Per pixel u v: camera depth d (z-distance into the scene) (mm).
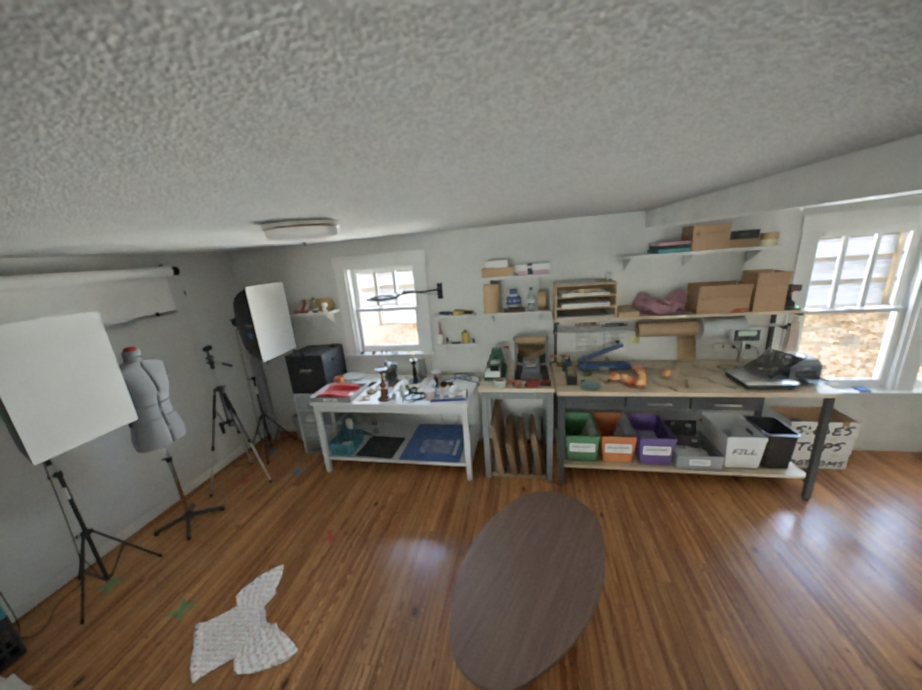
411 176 872
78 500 2507
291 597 2179
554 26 315
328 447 3400
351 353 3844
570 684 1633
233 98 396
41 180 641
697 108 561
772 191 1409
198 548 2630
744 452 2668
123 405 2129
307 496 3109
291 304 3840
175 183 744
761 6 312
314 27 288
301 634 1956
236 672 1793
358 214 1530
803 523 2392
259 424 3841
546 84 429
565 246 3098
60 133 449
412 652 1821
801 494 2606
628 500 2736
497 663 1387
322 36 301
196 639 1968
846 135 837
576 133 637
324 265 3624
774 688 1557
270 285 3380
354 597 2144
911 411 2923
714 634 1784
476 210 1781
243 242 2581
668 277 3002
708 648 1727
